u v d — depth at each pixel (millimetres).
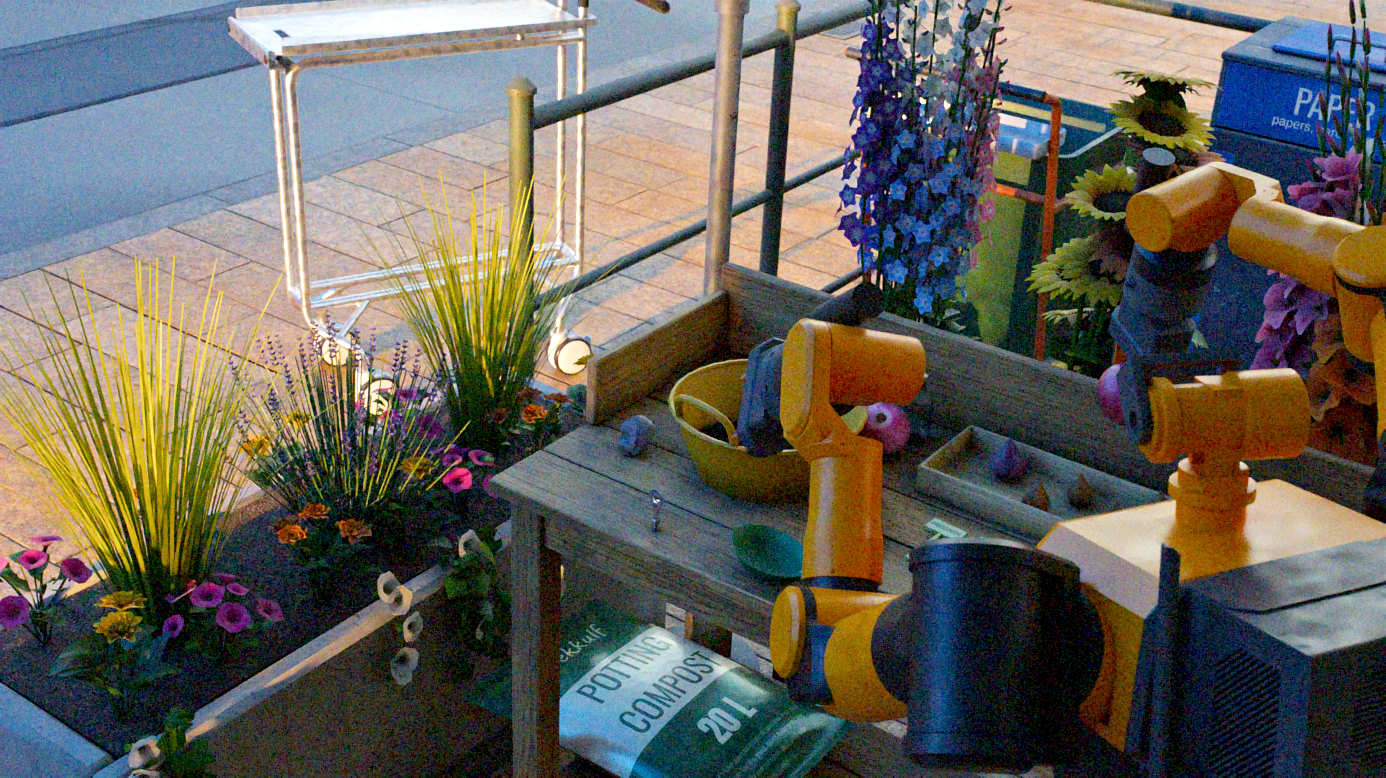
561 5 3845
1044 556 1073
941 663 1040
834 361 1402
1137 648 1060
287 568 2388
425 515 2545
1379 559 1090
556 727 2226
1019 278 3691
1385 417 1315
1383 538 1126
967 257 2308
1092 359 2184
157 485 2005
